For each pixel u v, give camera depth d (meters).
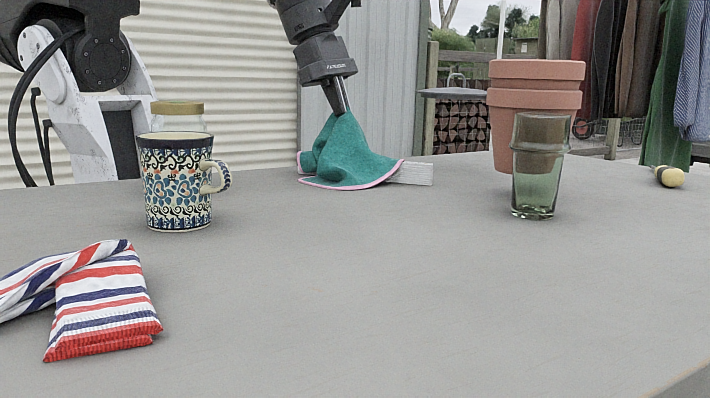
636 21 2.374
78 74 0.889
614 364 0.336
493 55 4.997
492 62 0.751
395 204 0.732
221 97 3.760
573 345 0.359
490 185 0.878
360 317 0.391
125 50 0.944
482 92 0.958
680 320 0.401
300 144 4.092
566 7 2.675
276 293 0.429
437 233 0.604
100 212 0.650
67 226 0.590
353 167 0.850
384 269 0.488
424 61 4.546
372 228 0.616
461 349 0.349
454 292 0.441
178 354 0.333
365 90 4.299
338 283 0.452
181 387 0.299
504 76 0.728
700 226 0.665
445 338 0.363
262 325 0.374
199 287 0.436
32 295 0.381
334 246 0.548
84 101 0.863
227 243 0.548
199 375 0.311
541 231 0.623
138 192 0.758
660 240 0.601
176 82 3.583
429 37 7.149
